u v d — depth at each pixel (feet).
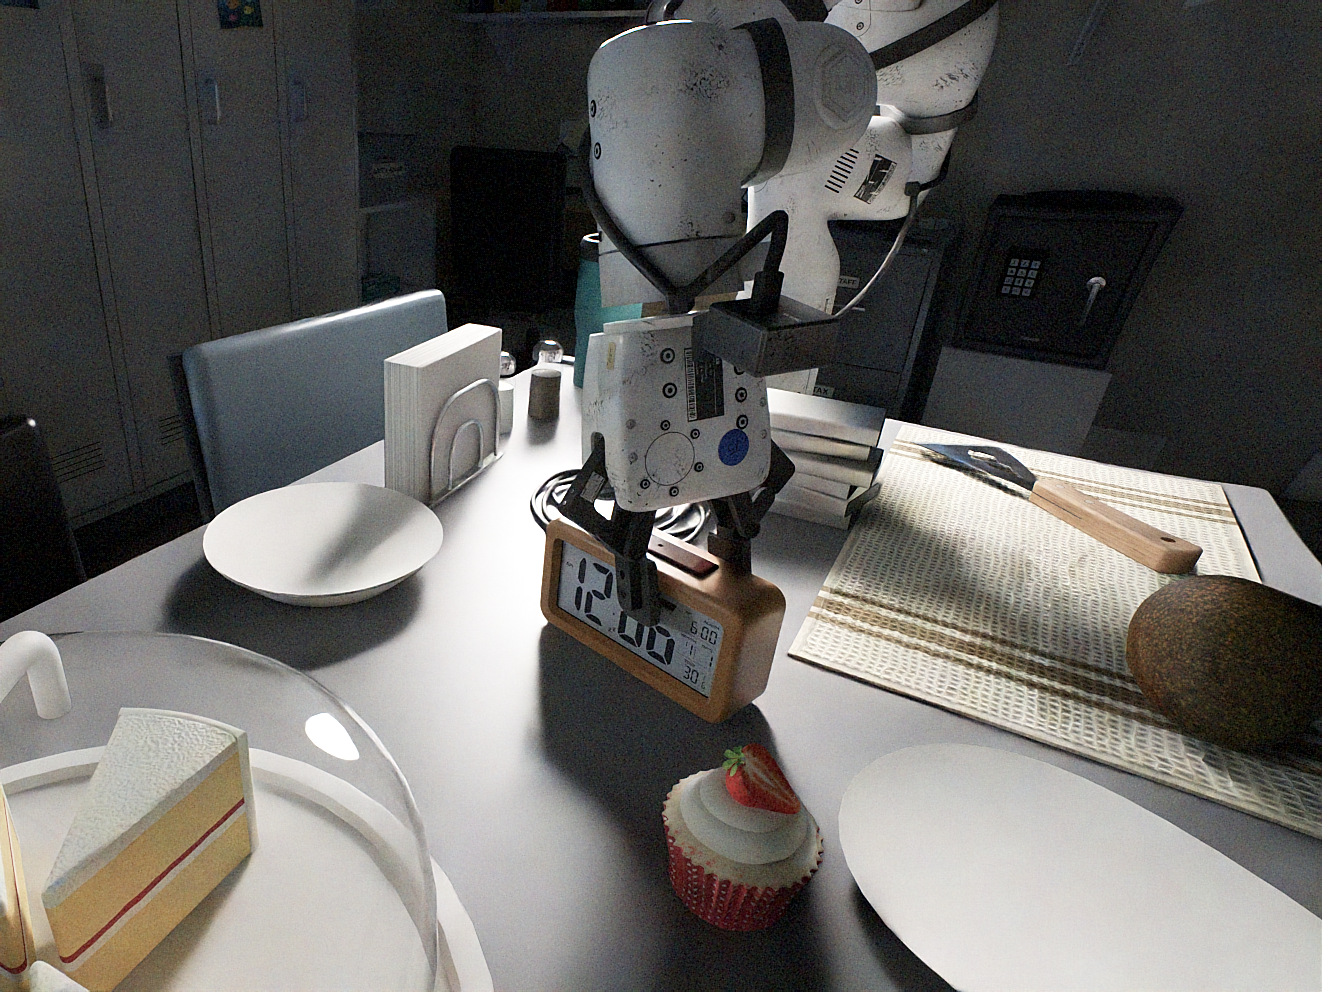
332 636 1.822
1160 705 1.594
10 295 5.703
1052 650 1.825
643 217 1.372
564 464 2.700
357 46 9.467
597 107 1.392
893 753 1.477
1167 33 7.783
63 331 6.107
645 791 1.442
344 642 1.803
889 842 1.341
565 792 1.435
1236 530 2.370
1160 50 7.822
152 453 7.083
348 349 3.236
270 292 7.704
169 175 6.486
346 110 7.879
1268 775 1.523
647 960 1.159
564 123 10.970
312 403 3.137
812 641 1.838
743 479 1.544
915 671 1.749
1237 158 7.829
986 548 2.240
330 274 8.308
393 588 2.003
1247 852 1.380
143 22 5.945
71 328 6.154
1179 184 8.011
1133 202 7.771
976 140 8.630
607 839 1.348
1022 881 1.281
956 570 2.131
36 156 5.582
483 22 10.308
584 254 3.165
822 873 1.296
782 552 2.211
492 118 11.516
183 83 6.360
